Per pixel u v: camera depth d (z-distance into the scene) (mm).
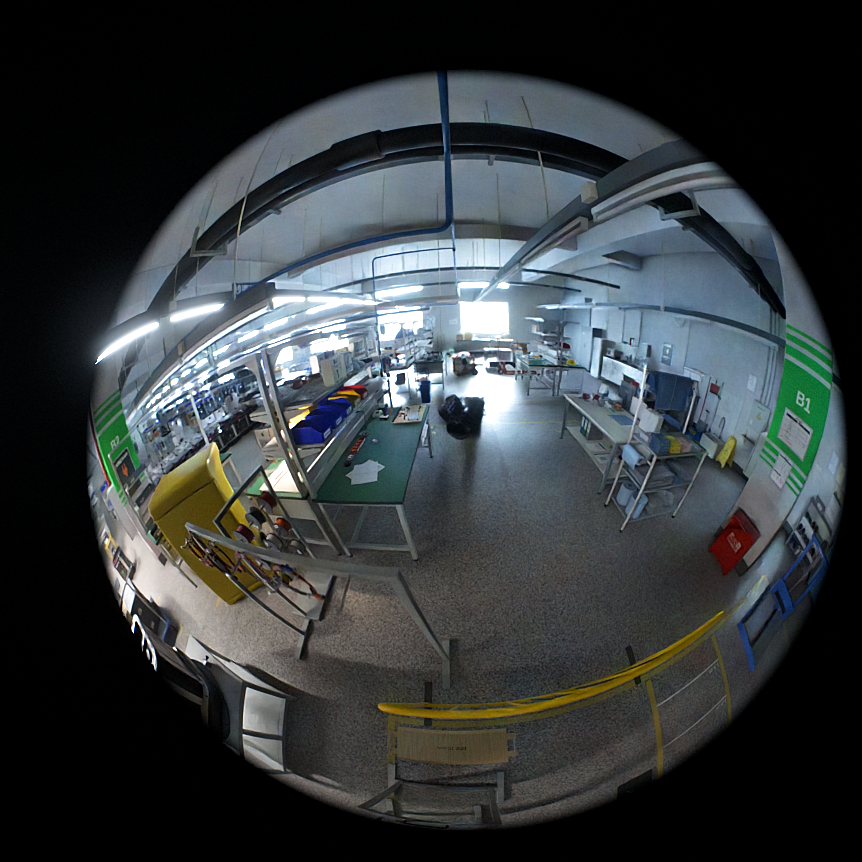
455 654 1253
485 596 1667
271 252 2763
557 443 3665
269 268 3307
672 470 1992
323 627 1314
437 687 1025
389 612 1526
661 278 3679
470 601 1633
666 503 2102
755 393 1912
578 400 3203
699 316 2044
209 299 968
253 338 9662
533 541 2118
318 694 796
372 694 916
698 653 713
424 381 5430
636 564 1706
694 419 3827
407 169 1562
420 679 1071
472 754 548
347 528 2276
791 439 591
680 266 2835
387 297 9750
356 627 1374
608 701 739
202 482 980
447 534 2243
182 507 817
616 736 438
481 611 1554
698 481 2540
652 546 1831
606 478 2467
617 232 2598
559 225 838
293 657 1000
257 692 510
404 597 585
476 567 1912
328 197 1737
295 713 561
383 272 8278
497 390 6053
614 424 2515
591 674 977
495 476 3011
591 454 2952
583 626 1333
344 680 965
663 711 436
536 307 9828
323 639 1222
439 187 2229
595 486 2727
